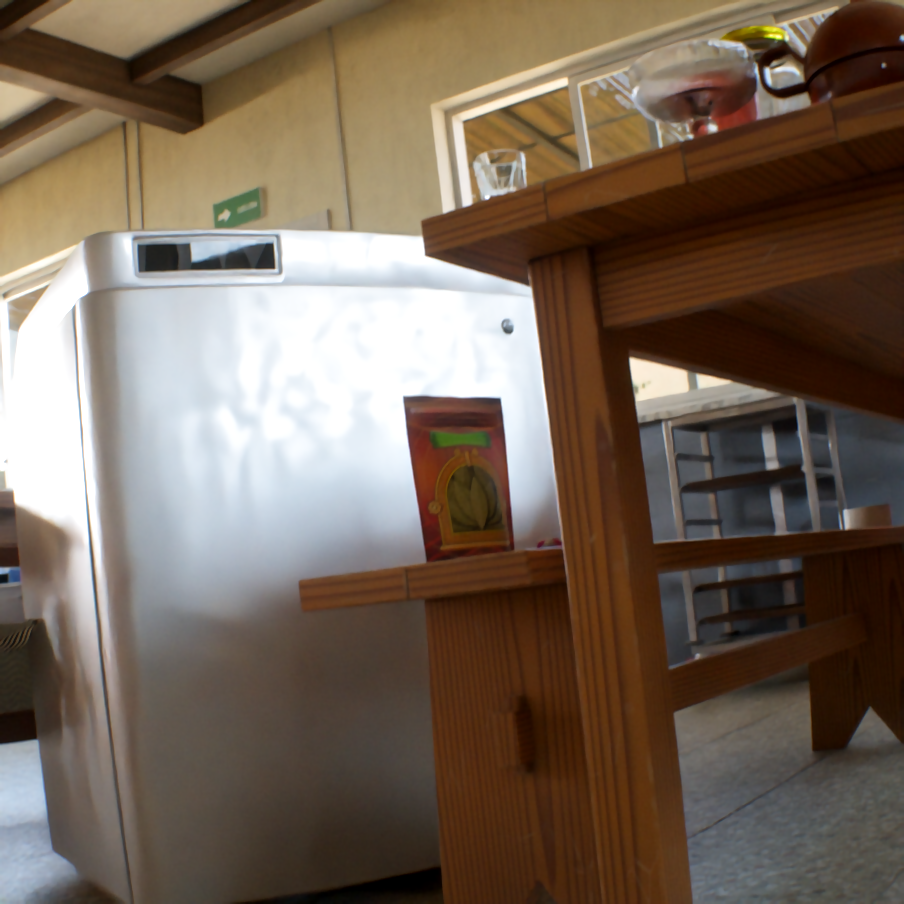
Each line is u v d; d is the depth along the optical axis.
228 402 1.711
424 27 5.193
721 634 4.300
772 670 2.017
